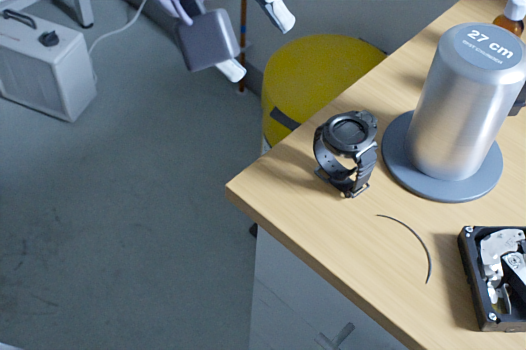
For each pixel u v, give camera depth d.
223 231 1.496
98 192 1.552
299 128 0.721
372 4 1.275
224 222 1.512
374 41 1.330
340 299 0.703
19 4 1.690
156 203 1.538
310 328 0.813
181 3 0.306
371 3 1.275
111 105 1.731
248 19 1.602
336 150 0.605
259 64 1.683
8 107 1.712
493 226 0.619
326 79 1.172
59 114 1.662
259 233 0.756
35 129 1.668
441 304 0.592
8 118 1.688
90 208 1.522
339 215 0.649
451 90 0.580
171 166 1.610
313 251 0.622
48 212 1.511
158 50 1.874
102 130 1.675
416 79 0.777
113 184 1.568
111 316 1.355
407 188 0.670
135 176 1.586
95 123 1.689
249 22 1.606
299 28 1.480
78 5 1.851
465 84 0.565
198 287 1.405
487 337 0.574
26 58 1.584
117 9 1.982
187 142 1.660
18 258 1.432
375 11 1.280
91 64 1.819
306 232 0.635
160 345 1.320
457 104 0.586
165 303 1.378
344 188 0.663
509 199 0.670
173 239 1.478
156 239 1.476
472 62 0.563
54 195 1.541
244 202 0.658
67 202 1.530
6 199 1.529
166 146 1.649
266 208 0.651
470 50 0.573
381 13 1.272
